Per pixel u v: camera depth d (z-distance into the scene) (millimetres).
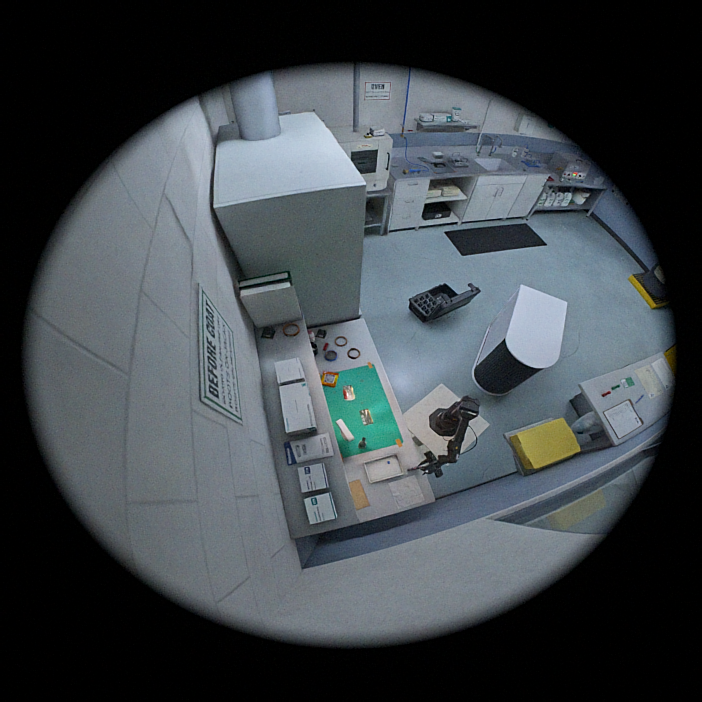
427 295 3179
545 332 2204
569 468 1565
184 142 921
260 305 1373
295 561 1009
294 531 1049
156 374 483
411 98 2773
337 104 2710
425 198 3490
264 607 579
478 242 3860
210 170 1327
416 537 1149
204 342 747
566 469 1571
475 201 3672
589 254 3837
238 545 592
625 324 3173
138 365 434
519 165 3459
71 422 269
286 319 1532
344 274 1701
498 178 3378
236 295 1334
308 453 1186
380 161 2903
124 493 317
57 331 276
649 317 3247
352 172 1248
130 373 408
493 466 2374
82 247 340
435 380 2795
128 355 413
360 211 1320
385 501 1504
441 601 506
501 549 707
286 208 1209
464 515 1305
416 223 3830
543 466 1906
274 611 622
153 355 489
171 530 384
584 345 3008
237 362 1053
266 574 684
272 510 948
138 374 428
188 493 471
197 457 549
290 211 1228
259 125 1395
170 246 670
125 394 383
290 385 1276
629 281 3577
